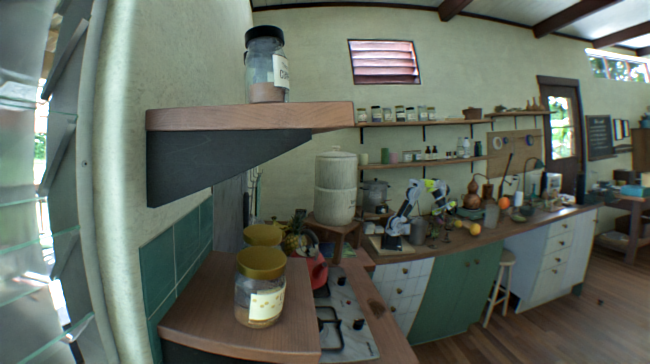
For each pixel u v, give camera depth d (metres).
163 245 0.243
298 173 1.544
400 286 0.746
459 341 0.443
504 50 0.871
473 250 0.588
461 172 1.059
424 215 1.132
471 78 1.057
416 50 1.274
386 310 0.454
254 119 0.190
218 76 0.537
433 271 0.681
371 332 0.386
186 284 0.299
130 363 0.179
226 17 0.664
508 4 0.661
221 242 0.507
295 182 1.545
